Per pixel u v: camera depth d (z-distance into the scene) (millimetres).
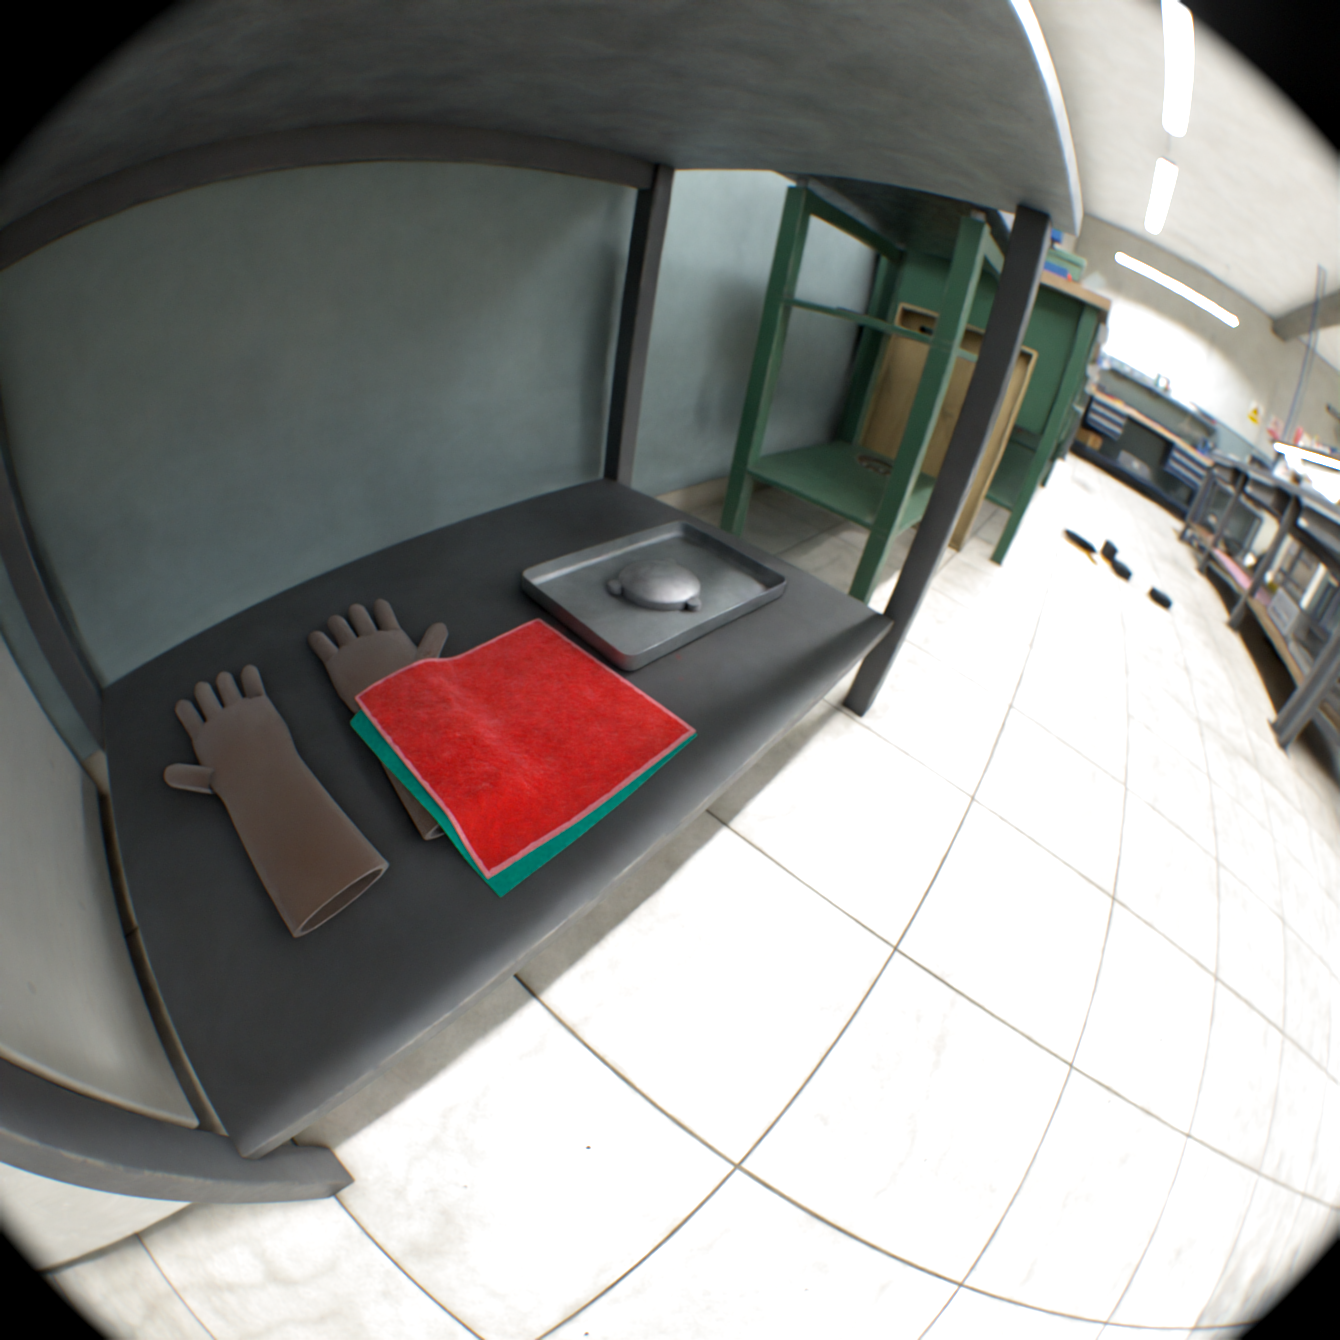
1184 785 809
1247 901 582
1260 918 549
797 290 1061
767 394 920
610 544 699
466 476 763
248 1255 166
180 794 345
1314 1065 262
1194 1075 360
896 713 838
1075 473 3662
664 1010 466
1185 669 1228
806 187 622
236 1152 166
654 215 602
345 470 599
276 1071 221
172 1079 248
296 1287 162
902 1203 318
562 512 802
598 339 782
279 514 555
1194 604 1820
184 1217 161
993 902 590
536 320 675
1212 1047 385
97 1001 212
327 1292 173
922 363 1262
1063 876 626
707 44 169
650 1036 445
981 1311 197
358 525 663
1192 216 1713
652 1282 259
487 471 789
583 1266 265
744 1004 479
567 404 826
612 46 177
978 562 1397
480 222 500
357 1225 244
